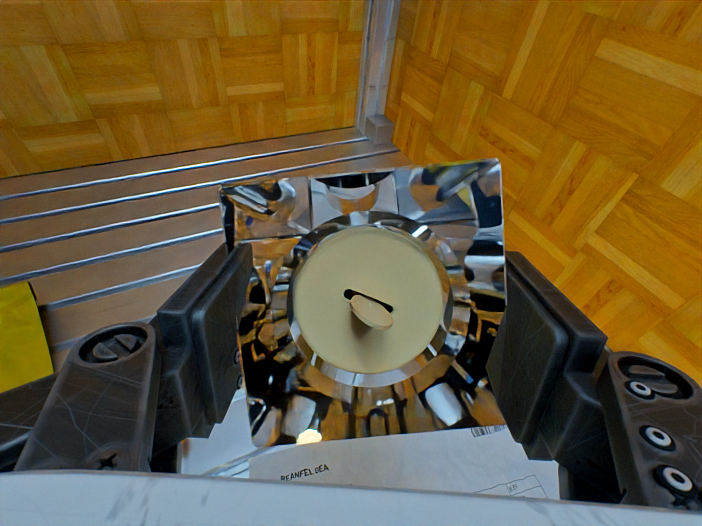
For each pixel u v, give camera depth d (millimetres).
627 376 55
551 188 375
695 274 281
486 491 265
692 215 272
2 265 381
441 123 505
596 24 297
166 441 61
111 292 375
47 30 406
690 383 53
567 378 61
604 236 338
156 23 443
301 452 275
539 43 345
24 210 444
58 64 430
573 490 59
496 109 412
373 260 87
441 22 454
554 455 63
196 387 66
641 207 303
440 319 88
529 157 389
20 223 428
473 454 282
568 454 61
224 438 278
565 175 357
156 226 441
